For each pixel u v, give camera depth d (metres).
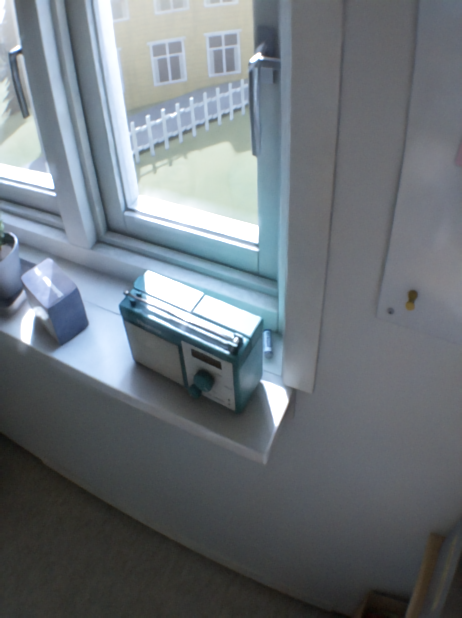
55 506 1.681
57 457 1.673
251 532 1.242
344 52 0.432
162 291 0.739
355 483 0.869
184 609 1.426
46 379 1.258
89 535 1.606
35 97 0.759
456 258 0.494
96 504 1.687
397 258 0.531
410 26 0.385
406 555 0.960
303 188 0.535
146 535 1.605
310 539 1.109
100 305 0.906
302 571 1.270
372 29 0.405
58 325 0.815
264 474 1.004
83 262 0.980
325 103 0.461
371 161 0.490
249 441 0.702
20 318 0.895
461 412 0.638
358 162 0.498
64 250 0.987
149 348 0.745
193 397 0.735
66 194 0.875
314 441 0.845
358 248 0.564
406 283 0.545
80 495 1.712
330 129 0.476
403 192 0.480
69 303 0.814
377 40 0.409
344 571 1.149
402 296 0.559
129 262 0.912
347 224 0.551
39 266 0.859
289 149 0.514
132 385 0.780
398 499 0.839
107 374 0.797
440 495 0.775
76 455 1.538
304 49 0.436
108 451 1.359
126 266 0.920
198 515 1.341
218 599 1.445
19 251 1.036
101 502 1.693
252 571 1.440
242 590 1.462
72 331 0.846
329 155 0.495
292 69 0.455
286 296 0.647
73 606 1.426
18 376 1.361
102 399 1.154
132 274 0.926
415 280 0.537
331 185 0.516
